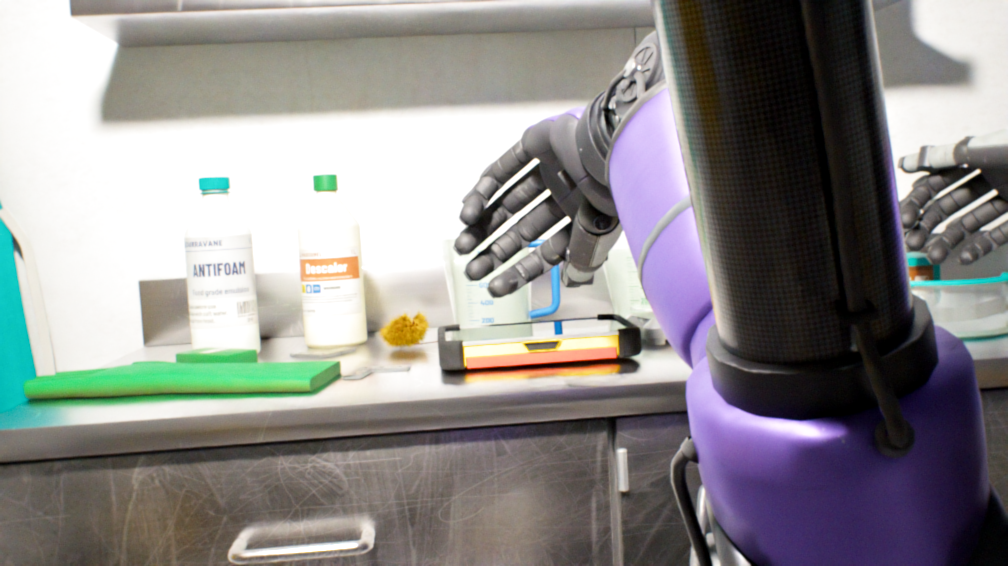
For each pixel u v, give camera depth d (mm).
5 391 1388
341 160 1460
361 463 901
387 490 905
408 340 1247
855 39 307
